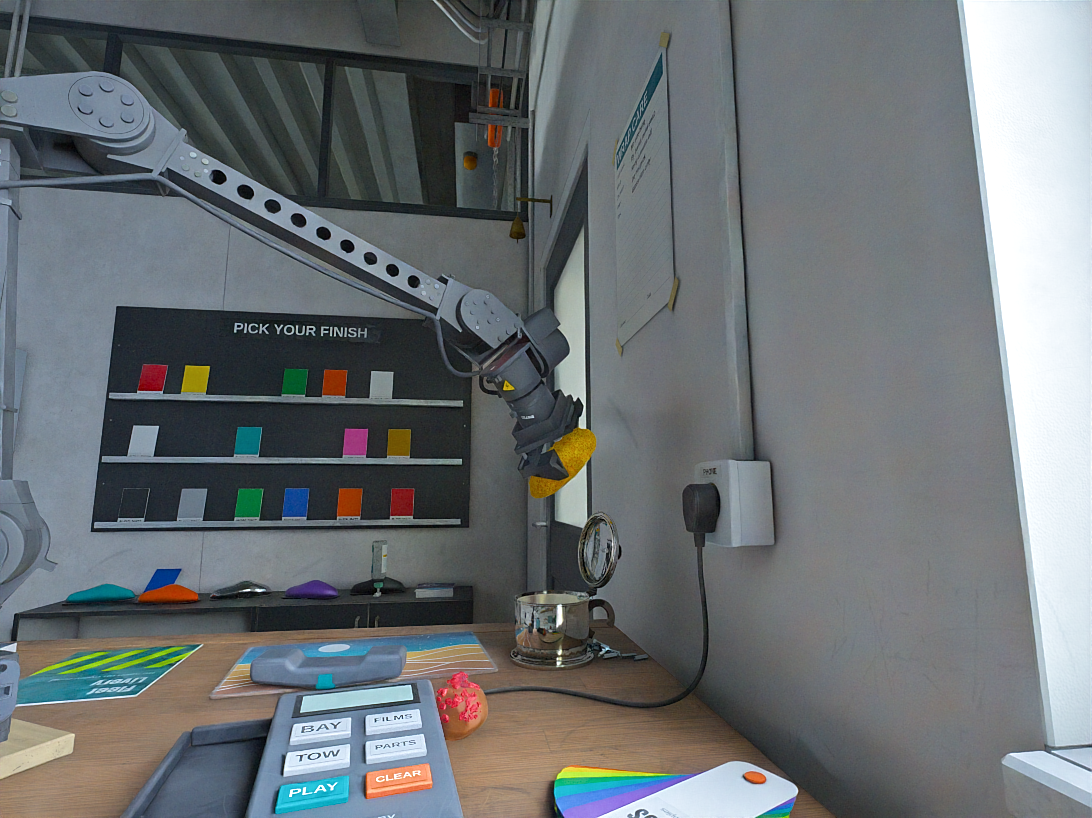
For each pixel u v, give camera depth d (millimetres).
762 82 579
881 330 406
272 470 2477
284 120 3917
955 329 344
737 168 621
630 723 515
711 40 705
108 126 502
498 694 591
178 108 3880
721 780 375
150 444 2401
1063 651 291
